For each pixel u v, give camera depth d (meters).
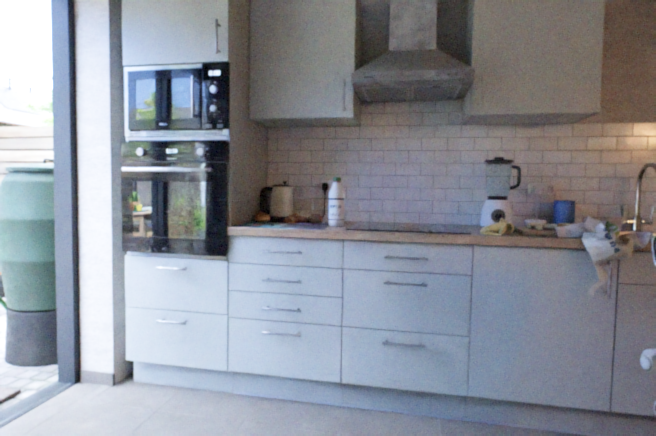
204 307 2.201
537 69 2.075
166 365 2.337
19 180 2.497
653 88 2.271
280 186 2.484
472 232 2.047
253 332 2.157
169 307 2.241
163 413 2.055
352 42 2.245
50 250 2.534
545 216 2.403
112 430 1.906
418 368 2.001
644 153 2.288
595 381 1.851
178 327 2.237
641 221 2.222
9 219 2.488
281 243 2.102
